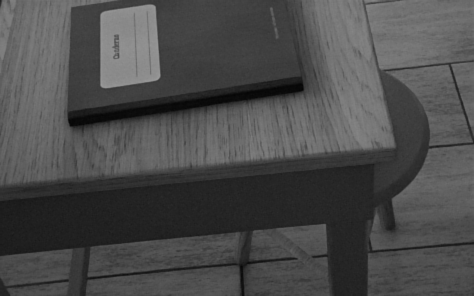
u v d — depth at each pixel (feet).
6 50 2.708
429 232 4.379
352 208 2.523
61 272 4.455
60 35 2.732
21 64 2.653
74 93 2.490
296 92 2.439
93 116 2.421
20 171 2.342
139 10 2.727
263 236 4.470
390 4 5.658
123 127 2.417
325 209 2.522
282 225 2.571
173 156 2.319
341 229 2.618
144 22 2.682
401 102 3.497
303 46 2.571
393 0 5.690
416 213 4.469
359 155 2.272
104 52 2.603
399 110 3.468
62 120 2.463
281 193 2.459
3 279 4.467
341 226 2.607
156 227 2.554
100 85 2.502
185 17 2.678
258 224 2.563
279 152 2.287
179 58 2.547
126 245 4.528
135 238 2.589
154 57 2.562
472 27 5.413
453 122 4.880
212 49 2.559
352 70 2.476
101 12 2.740
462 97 5.005
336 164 2.295
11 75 2.623
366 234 2.645
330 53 2.536
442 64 5.221
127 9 2.737
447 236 4.352
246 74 2.467
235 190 2.441
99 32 2.671
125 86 2.487
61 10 2.821
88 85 2.507
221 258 4.403
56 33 2.741
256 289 4.254
